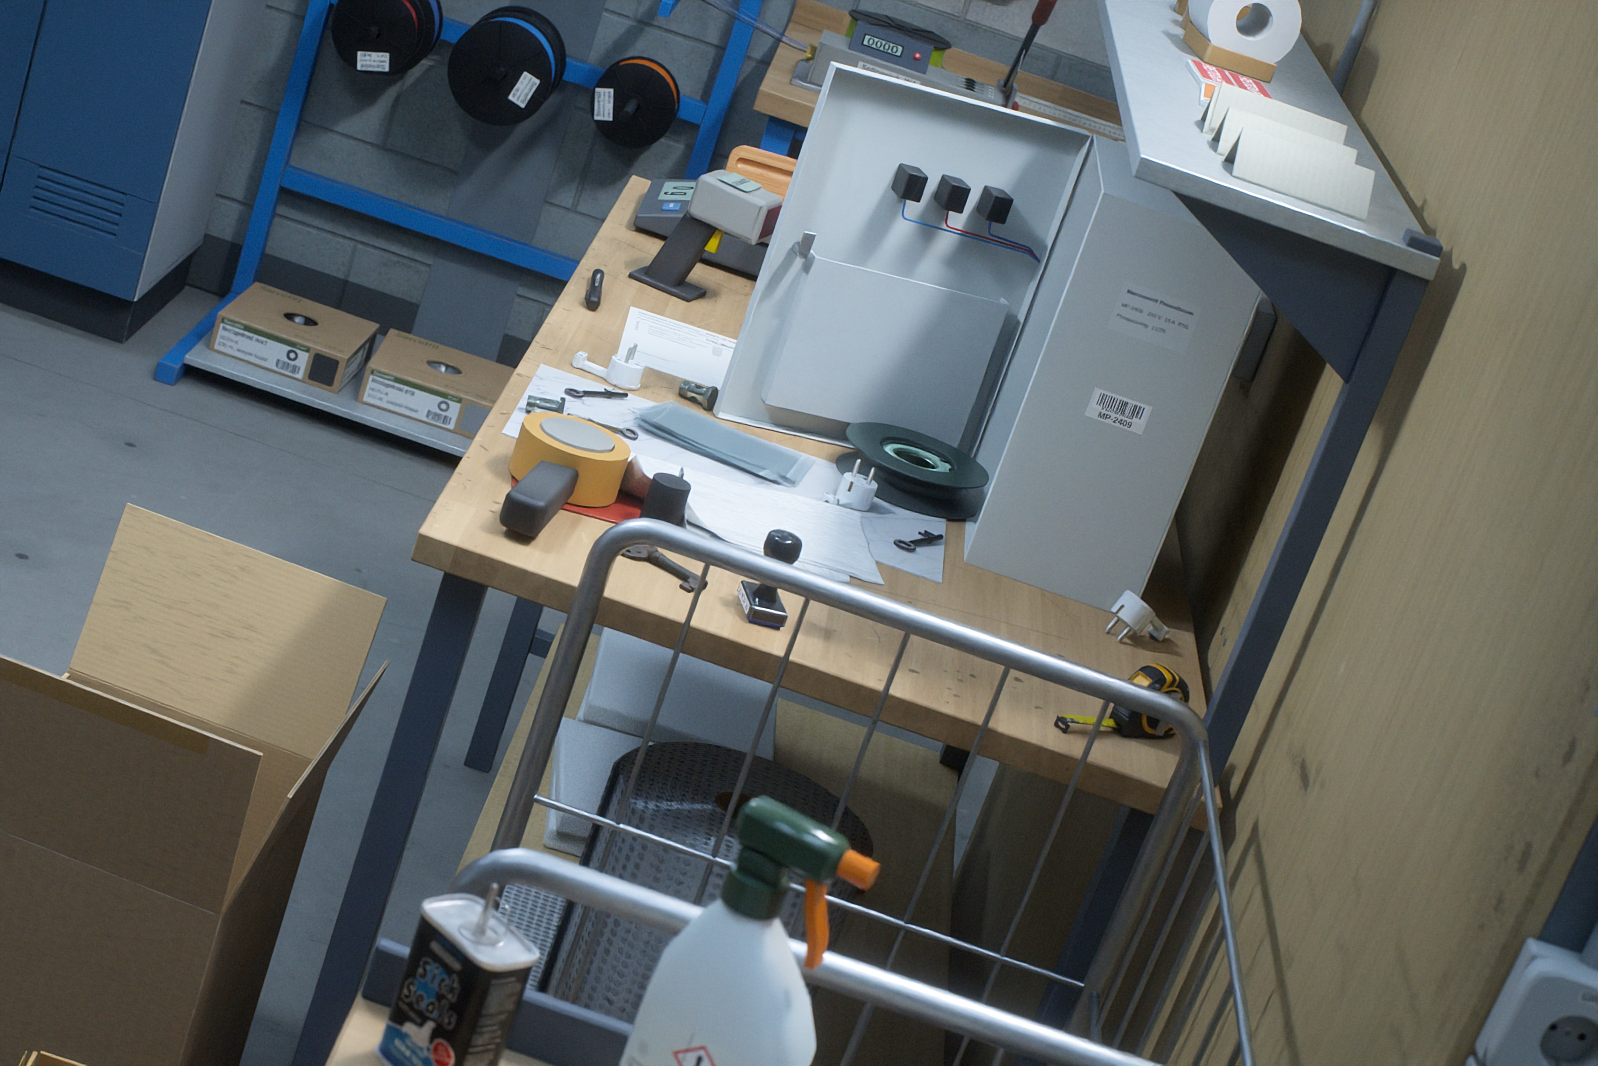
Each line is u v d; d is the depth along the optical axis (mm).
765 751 3867
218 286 5938
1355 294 2403
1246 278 2773
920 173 3017
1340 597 2439
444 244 5819
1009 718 2570
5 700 2674
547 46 5441
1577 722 1714
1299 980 2154
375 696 4416
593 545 2491
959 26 5498
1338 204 2411
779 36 5036
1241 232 2403
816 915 1604
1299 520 2464
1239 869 2475
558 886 1842
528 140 5717
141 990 2765
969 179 3059
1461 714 1965
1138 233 2777
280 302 5596
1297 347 2998
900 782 4052
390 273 5865
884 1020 3403
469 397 5403
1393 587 2270
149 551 3087
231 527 4856
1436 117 2676
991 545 2910
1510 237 2255
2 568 4447
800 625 2482
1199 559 3161
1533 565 1911
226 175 5855
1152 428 2840
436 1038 1720
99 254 5409
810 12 5508
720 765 2930
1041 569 2909
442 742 4337
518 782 2570
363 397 5431
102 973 2769
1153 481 2858
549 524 2679
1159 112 2605
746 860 1612
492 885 1708
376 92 5743
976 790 4750
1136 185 2851
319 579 3066
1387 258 2370
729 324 3465
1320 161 2426
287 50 5745
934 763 4149
